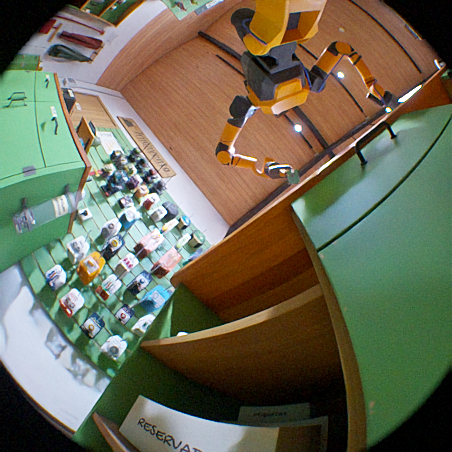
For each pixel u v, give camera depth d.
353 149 0.301
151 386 0.225
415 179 0.093
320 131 2.299
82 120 0.829
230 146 0.870
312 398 0.271
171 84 2.237
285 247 0.421
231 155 0.895
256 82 0.525
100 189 1.034
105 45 1.006
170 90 2.261
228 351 0.200
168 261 1.055
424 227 0.061
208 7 0.602
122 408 0.131
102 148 1.237
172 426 0.086
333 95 1.866
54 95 0.358
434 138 0.074
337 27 0.972
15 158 0.177
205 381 0.290
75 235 0.705
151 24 1.143
